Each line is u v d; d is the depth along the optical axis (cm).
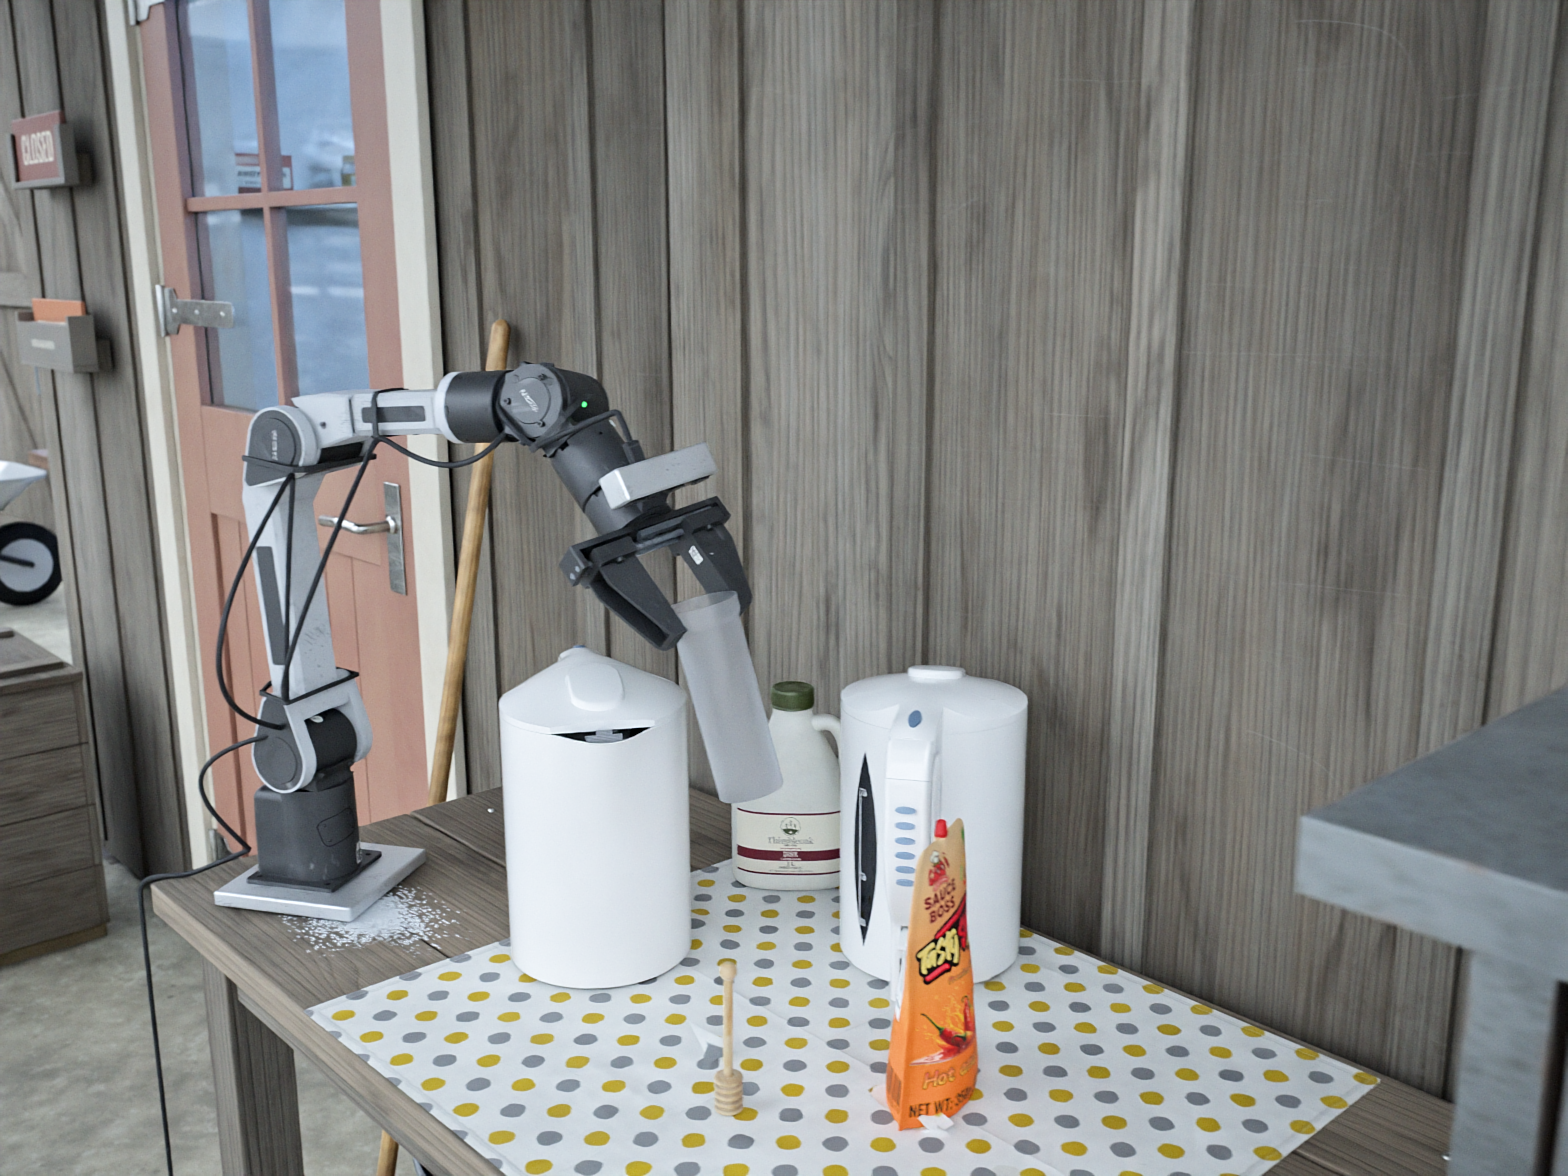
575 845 115.2
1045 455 123.8
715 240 149.7
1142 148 111.7
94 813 297.0
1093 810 125.9
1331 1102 102.5
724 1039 100.6
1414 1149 97.3
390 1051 109.6
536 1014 114.8
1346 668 106.7
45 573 593.6
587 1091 104.3
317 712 133.0
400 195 191.8
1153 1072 106.4
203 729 282.0
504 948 125.7
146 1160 230.0
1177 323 111.9
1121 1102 102.7
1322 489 105.9
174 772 298.7
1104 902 125.7
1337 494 105.1
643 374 163.3
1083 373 119.7
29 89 301.6
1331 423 104.6
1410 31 96.4
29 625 561.5
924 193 128.3
